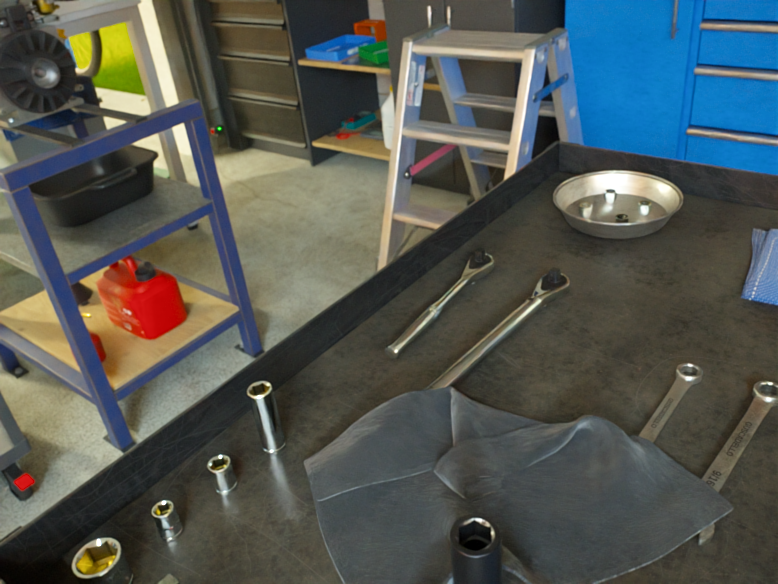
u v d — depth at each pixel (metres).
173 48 3.388
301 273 2.491
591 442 0.553
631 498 0.502
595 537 0.483
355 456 0.536
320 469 0.530
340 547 0.498
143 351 1.856
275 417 0.571
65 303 1.569
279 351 0.646
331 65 2.987
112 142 1.556
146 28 3.364
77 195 1.706
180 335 1.903
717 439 0.550
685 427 0.564
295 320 2.238
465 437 0.552
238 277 1.957
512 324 0.682
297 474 0.565
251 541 0.513
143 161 1.920
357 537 0.504
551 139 2.767
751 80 2.121
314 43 3.149
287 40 3.052
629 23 2.242
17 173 1.413
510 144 1.888
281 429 0.583
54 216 1.733
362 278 2.417
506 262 0.814
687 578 0.452
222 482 0.546
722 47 2.128
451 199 2.882
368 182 3.123
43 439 1.875
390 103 3.000
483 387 0.631
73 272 1.565
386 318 0.742
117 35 6.792
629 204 0.872
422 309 0.749
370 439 0.548
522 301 0.742
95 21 2.345
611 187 0.904
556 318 0.710
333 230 2.754
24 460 1.813
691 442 0.550
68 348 1.906
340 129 3.408
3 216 1.866
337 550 0.496
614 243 0.825
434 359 0.673
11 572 0.489
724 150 2.270
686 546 0.472
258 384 0.568
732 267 0.755
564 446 0.557
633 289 0.739
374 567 0.481
